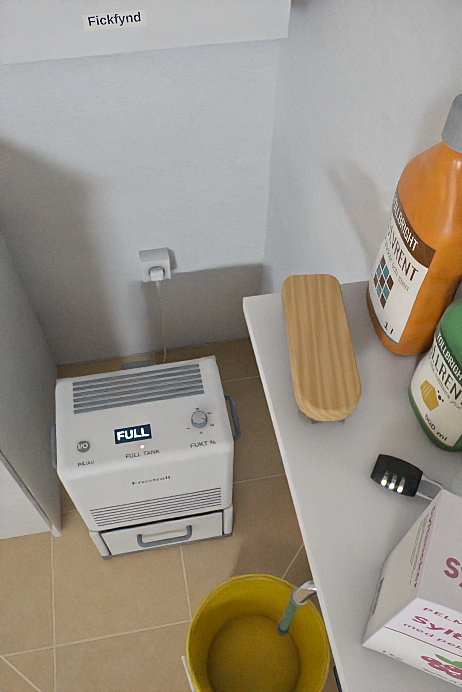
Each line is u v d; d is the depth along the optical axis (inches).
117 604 57.53
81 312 66.42
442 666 16.10
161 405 46.18
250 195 57.22
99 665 54.39
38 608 57.25
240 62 46.05
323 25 35.43
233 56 45.55
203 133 50.65
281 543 61.10
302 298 23.50
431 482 20.57
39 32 31.32
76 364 73.76
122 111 47.58
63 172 51.19
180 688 53.34
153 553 60.43
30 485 51.76
